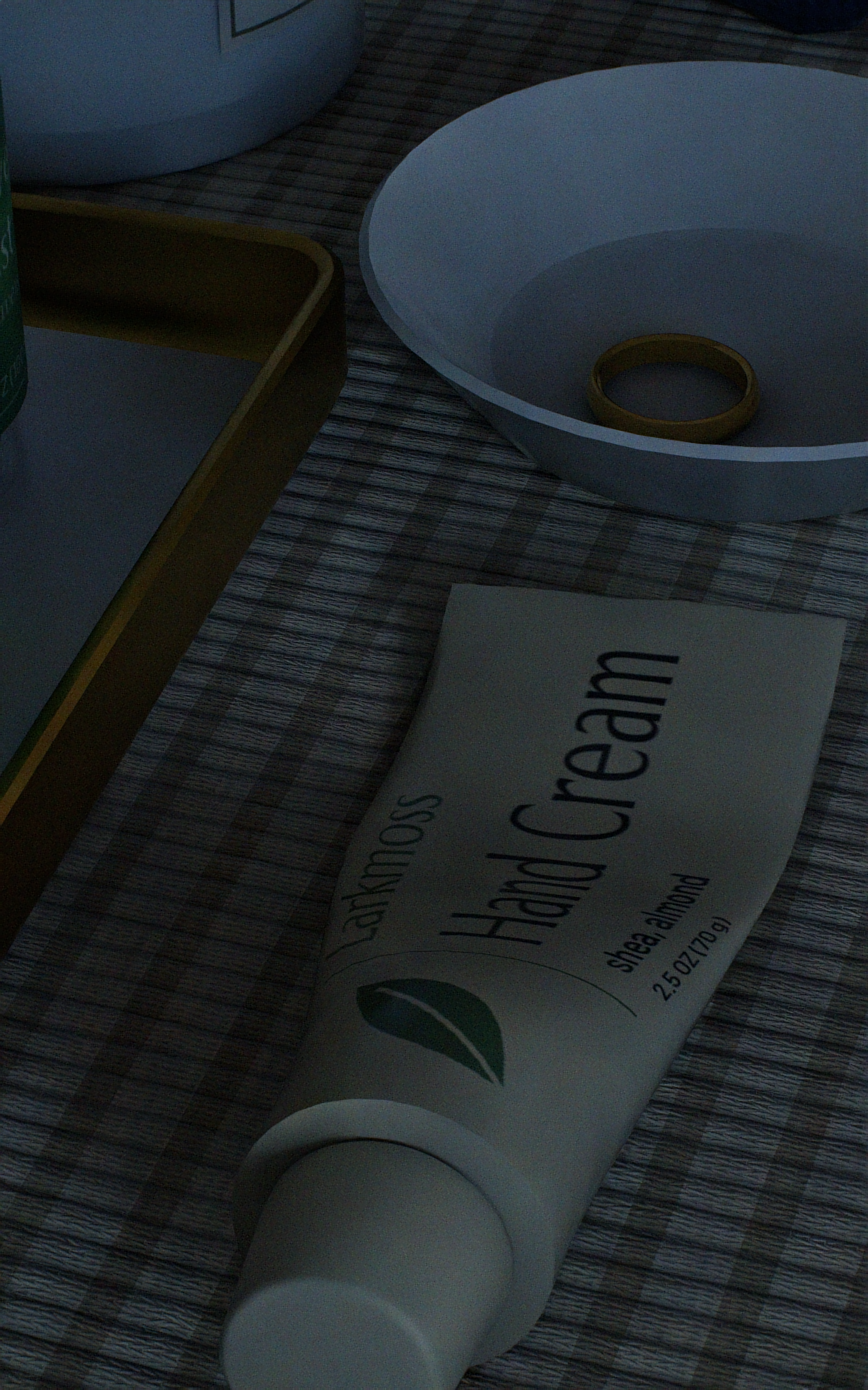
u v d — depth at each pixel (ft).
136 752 1.226
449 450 1.369
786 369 1.384
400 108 1.589
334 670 1.261
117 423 1.360
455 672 1.233
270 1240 0.925
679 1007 1.054
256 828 1.193
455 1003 0.991
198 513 1.231
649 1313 1.017
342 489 1.350
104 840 1.189
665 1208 1.050
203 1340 1.012
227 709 1.244
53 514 1.312
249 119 1.538
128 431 1.355
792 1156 1.066
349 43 1.585
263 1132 0.965
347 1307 0.900
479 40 1.640
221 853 1.183
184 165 1.534
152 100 1.507
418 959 1.032
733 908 1.106
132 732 1.204
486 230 1.426
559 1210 0.960
